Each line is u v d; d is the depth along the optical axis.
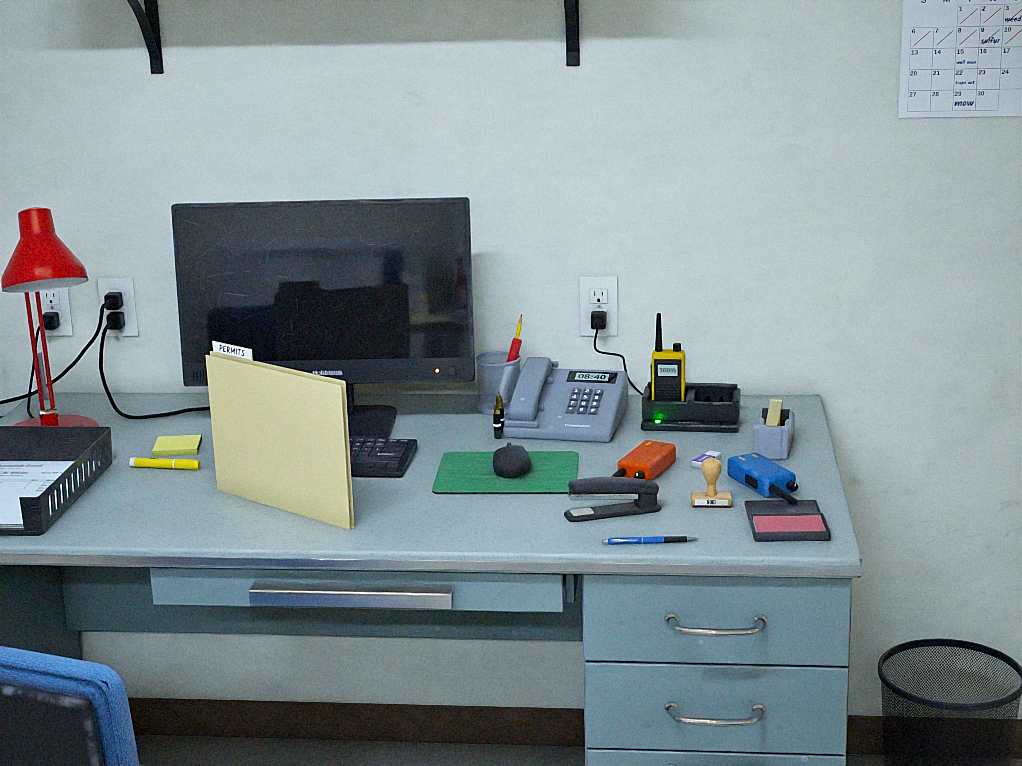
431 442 2.817
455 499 2.554
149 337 3.118
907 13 2.792
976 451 3.015
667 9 2.835
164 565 2.406
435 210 2.797
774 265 2.950
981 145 2.849
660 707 2.405
